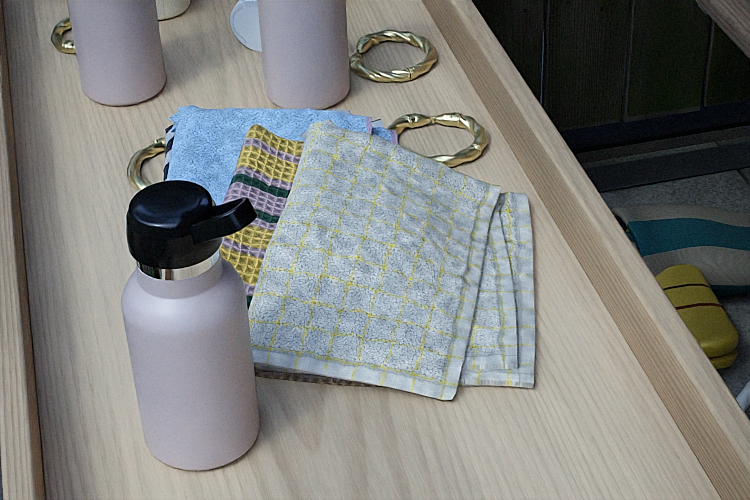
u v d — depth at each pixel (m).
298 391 0.924
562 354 0.944
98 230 1.073
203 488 0.859
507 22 2.332
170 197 0.794
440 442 0.883
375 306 0.941
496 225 1.040
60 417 0.913
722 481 0.833
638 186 2.399
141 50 1.189
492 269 0.998
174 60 1.275
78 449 0.889
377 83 1.231
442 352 0.921
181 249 0.783
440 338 0.930
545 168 1.064
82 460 0.881
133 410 0.915
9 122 1.152
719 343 1.957
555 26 2.358
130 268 1.035
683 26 2.414
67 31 1.325
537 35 2.359
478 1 2.298
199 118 1.084
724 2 1.354
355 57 1.247
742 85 2.514
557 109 2.451
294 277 0.947
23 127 1.194
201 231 0.775
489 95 1.179
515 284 0.992
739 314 2.127
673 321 0.895
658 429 0.886
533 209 1.076
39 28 1.332
